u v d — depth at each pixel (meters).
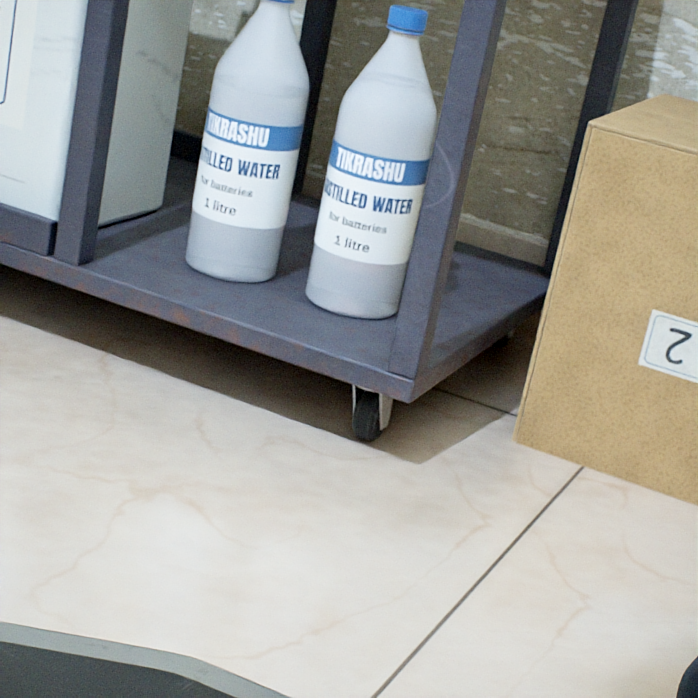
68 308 1.443
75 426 1.195
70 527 1.039
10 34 1.300
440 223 1.148
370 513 1.149
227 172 1.298
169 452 1.183
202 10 1.713
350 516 1.138
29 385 1.254
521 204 1.613
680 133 1.278
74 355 1.334
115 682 0.430
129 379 1.307
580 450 1.314
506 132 1.602
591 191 1.260
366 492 1.183
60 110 1.297
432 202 1.146
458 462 1.273
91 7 1.228
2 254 1.318
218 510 1.106
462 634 1.004
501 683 0.955
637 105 1.379
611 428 1.299
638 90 1.537
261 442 1.235
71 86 1.291
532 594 1.076
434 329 1.192
